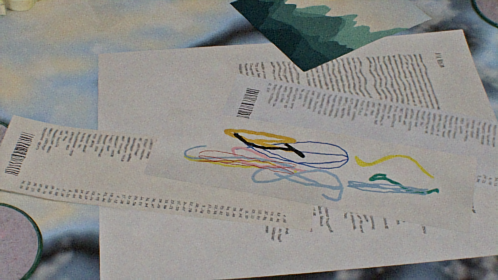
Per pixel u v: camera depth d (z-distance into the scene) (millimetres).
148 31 756
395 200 637
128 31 756
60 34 754
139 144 669
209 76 720
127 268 597
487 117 693
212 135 675
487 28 766
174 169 653
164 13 772
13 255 599
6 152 659
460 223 623
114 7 777
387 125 685
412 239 615
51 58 734
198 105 698
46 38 750
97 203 633
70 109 695
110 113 692
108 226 620
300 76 721
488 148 671
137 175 650
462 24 769
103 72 722
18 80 716
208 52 738
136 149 666
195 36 752
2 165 651
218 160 659
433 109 697
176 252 607
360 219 627
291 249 609
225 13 773
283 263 602
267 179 647
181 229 620
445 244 612
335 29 759
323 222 625
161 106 697
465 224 623
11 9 773
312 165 656
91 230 619
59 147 668
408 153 665
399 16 773
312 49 741
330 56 736
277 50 741
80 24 762
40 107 696
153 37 751
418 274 597
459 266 601
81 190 641
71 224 622
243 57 735
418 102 703
